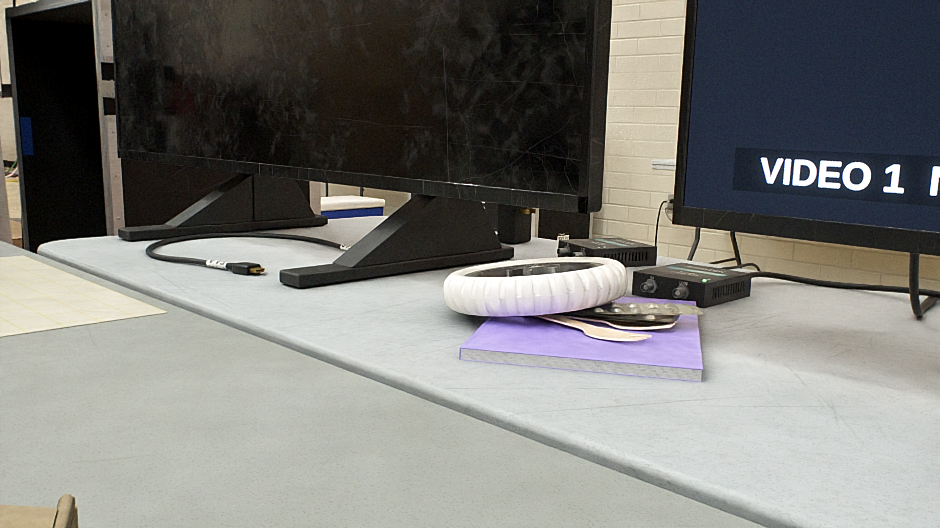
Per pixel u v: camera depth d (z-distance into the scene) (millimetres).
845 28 551
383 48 884
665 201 4916
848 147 558
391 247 916
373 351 626
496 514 372
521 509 377
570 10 708
